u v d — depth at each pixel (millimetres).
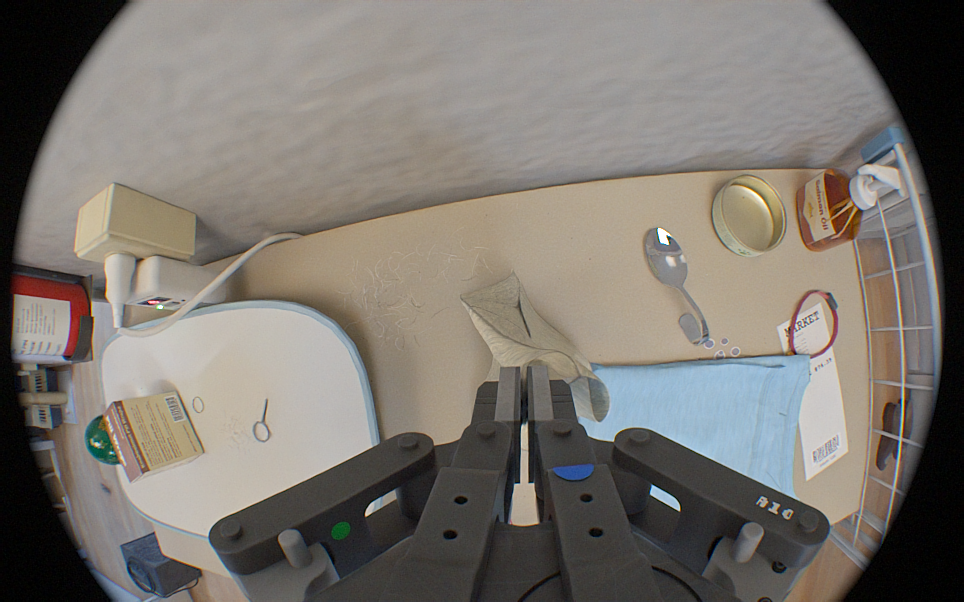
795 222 376
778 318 374
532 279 418
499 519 78
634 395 381
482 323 196
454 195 451
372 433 371
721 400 369
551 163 393
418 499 94
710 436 367
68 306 354
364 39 185
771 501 62
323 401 386
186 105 190
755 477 357
